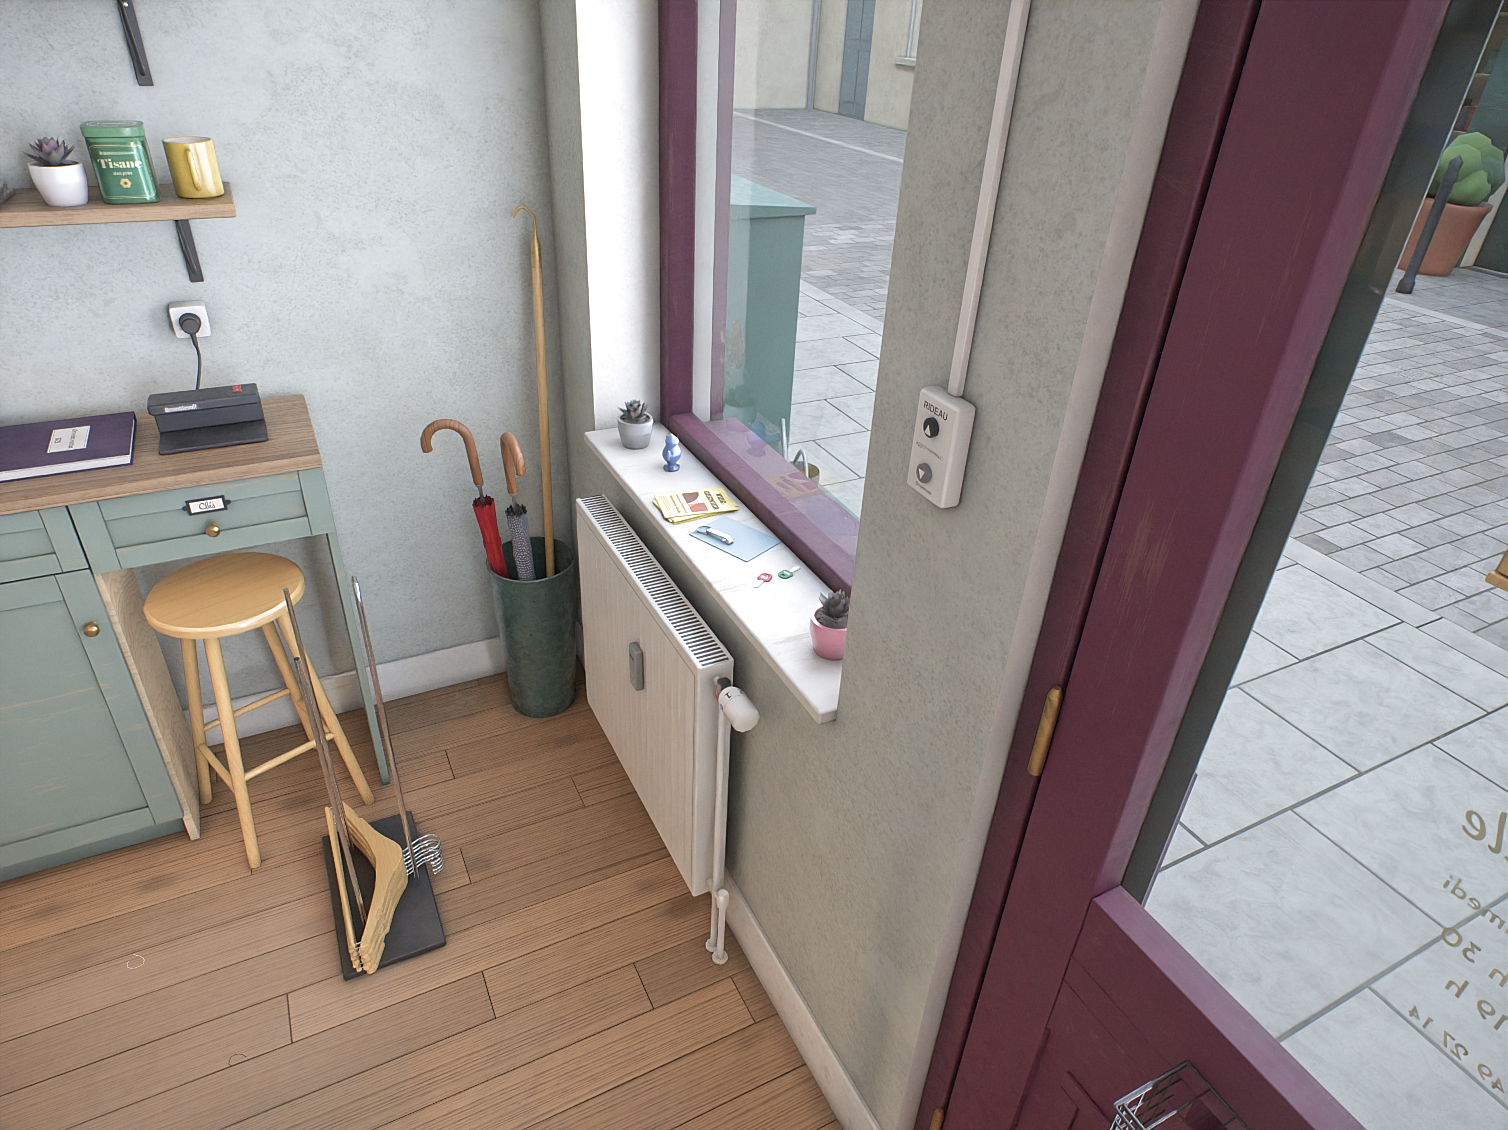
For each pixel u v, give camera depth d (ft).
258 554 6.776
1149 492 2.788
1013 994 3.965
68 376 6.227
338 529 7.585
